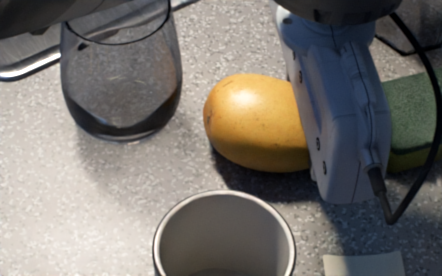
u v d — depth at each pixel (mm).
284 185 571
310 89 480
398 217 397
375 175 410
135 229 542
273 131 533
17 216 543
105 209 551
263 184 570
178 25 662
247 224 471
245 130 533
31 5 190
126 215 549
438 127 433
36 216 544
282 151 537
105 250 531
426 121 573
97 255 528
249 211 459
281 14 481
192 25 663
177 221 452
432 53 660
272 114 534
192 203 449
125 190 561
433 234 552
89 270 521
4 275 515
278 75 634
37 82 617
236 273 518
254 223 466
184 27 661
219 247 499
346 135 426
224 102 541
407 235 550
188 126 598
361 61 425
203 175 572
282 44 540
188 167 576
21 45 637
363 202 565
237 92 542
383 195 403
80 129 591
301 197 565
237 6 680
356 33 473
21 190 556
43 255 526
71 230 539
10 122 592
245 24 667
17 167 568
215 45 651
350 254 539
